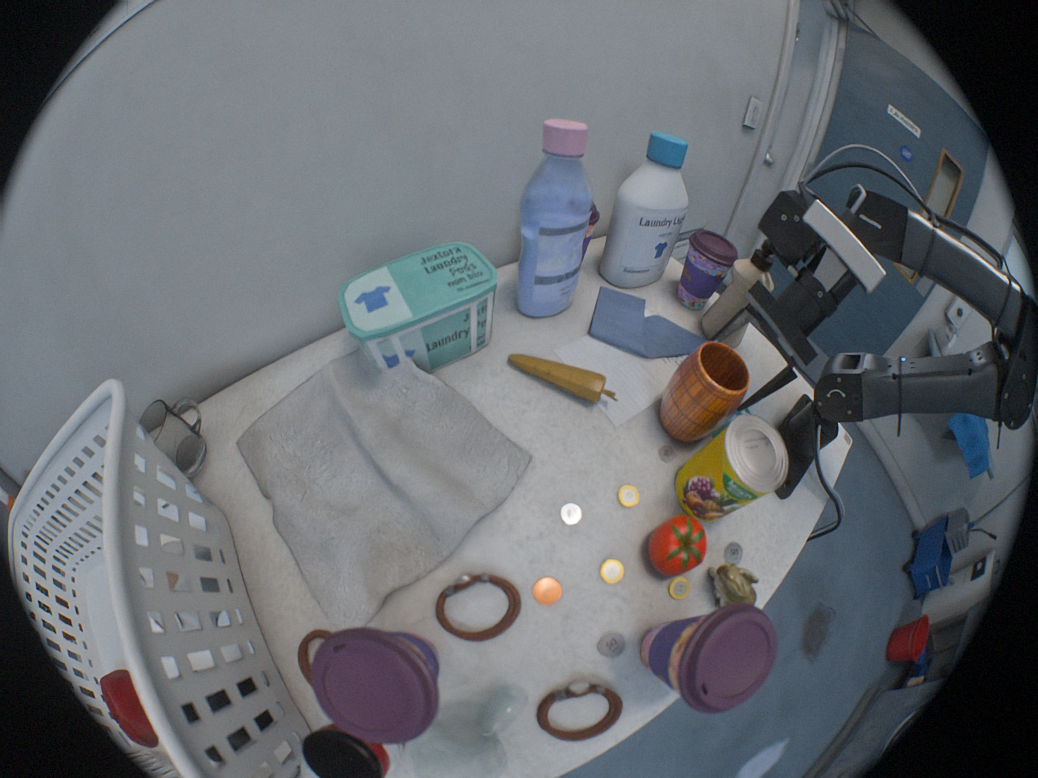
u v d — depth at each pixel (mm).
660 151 338
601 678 201
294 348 418
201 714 53
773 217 238
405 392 367
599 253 558
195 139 161
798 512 277
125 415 130
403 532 279
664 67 349
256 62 146
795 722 401
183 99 121
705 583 247
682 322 459
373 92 242
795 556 245
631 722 168
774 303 253
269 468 291
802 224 213
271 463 295
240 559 242
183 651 84
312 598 234
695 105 437
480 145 354
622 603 244
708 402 273
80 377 175
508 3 211
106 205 119
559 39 270
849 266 159
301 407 355
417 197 368
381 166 313
